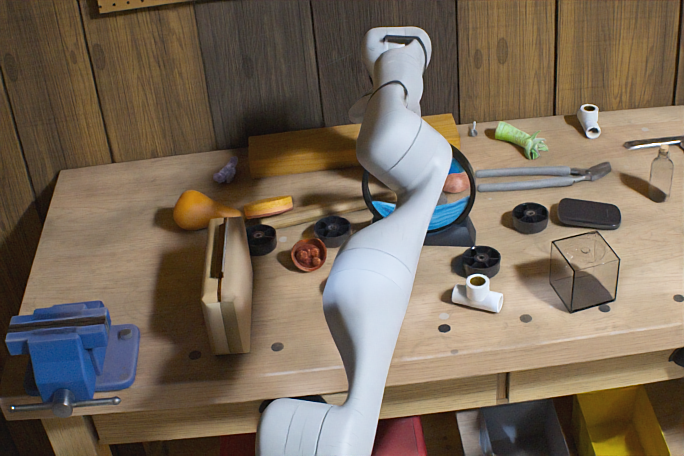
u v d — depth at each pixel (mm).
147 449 2175
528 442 2035
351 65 1782
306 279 1524
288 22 1721
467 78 1813
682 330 1378
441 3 1722
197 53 1743
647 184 1658
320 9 1712
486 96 1838
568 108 1862
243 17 1708
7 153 1823
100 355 1358
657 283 1446
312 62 1771
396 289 1046
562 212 1575
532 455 2005
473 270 1475
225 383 1365
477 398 1500
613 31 1770
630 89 1846
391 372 1375
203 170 1805
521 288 1465
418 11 1728
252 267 1559
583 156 1744
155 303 1504
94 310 1302
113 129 1818
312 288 1505
